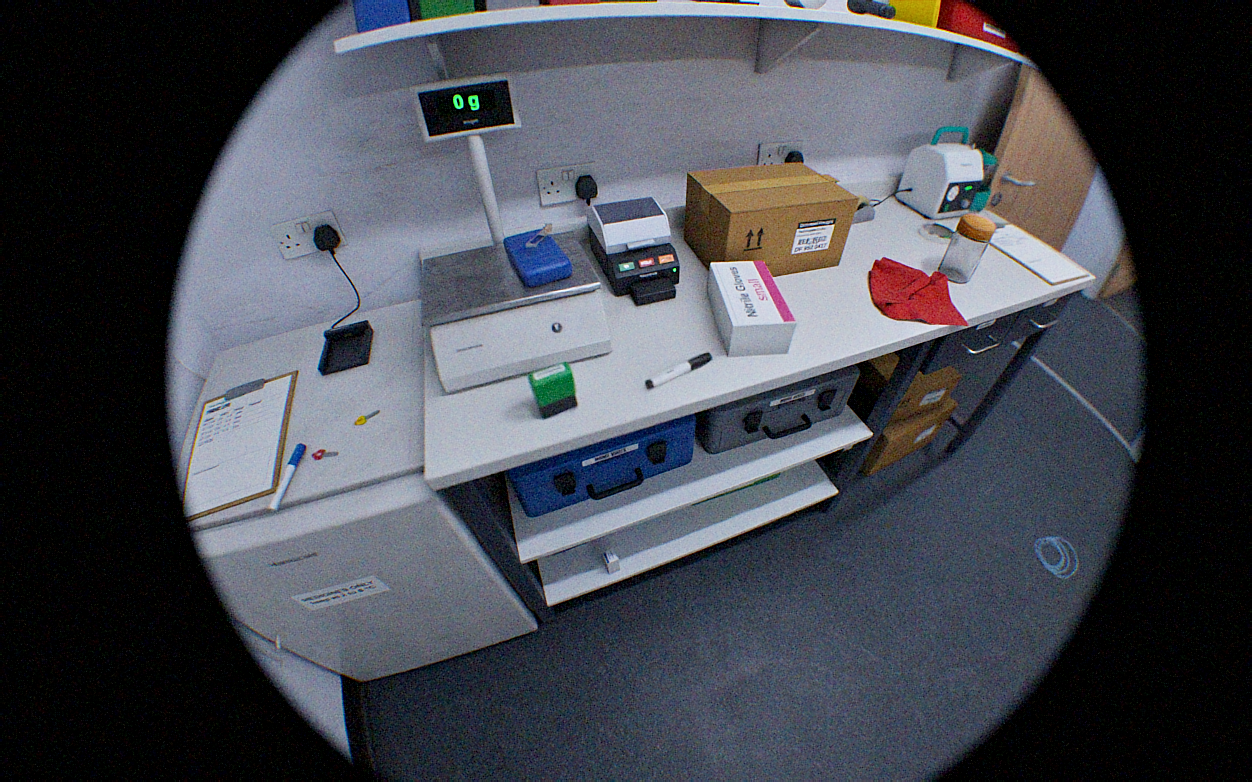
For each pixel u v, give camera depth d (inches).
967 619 48.73
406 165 33.43
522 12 22.10
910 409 59.14
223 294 33.23
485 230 39.80
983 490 62.05
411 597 32.65
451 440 25.61
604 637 48.70
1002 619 48.21
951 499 61.17
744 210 33.06
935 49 42.49
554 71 32.91
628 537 50.84
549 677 45.43
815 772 38.39
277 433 27.84
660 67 35.55
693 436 40.49
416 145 32.73
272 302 35.86
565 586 46.65
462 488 27.06
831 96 42.86
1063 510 58.66
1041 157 52.24
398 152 32.52
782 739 40.94
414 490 25.45
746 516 52.80
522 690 44.34
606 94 35.59
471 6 21.20
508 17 22.03
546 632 48.94
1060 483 62.19
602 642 48.30
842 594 51.98
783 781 37.99
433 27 20.94
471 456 24.80
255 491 24.41
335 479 25.62
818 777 38.01
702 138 41.43
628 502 40.48
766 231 35.05
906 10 34.09
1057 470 64.02
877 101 45.03
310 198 31.89
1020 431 70.18
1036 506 59.54
